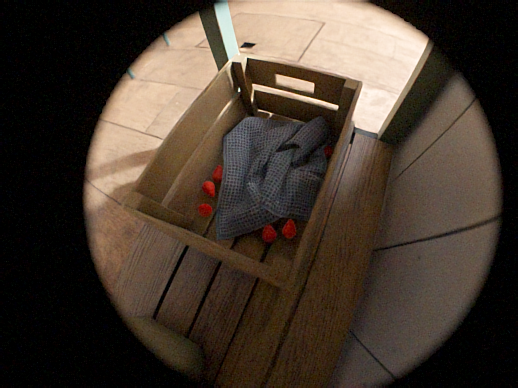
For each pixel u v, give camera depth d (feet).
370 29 3.514
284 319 1.114
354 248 1.264
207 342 1.058
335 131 1.423
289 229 1.178
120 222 2.037
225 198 1.309
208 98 1.101
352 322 1.177
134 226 2.021
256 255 1.216
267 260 1.204
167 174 1.011
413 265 0.785
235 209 1.285
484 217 0.482
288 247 1.232
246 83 1.300
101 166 2.335
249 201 1.189
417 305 0.648
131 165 2.321
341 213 1.352
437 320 0.512
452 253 0.576
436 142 0.936
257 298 1.158
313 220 0.774
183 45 3.375
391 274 0.948
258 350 1.047
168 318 1.102
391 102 2.667
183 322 1.097
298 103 1.404
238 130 1.435
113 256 1.889
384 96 2.711
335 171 1.474
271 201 1.173
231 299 1.155
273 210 1.179
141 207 0.821
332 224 1.324
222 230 1.263
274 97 1.434
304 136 1.344
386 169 1.478
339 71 2.915
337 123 1.341
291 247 1.232
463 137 0.700
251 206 1.175
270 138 1.387
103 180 2.250
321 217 1.343
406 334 0.630
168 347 0.843
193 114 1.036
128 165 2.322
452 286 0.516
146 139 2.471
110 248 1.921
